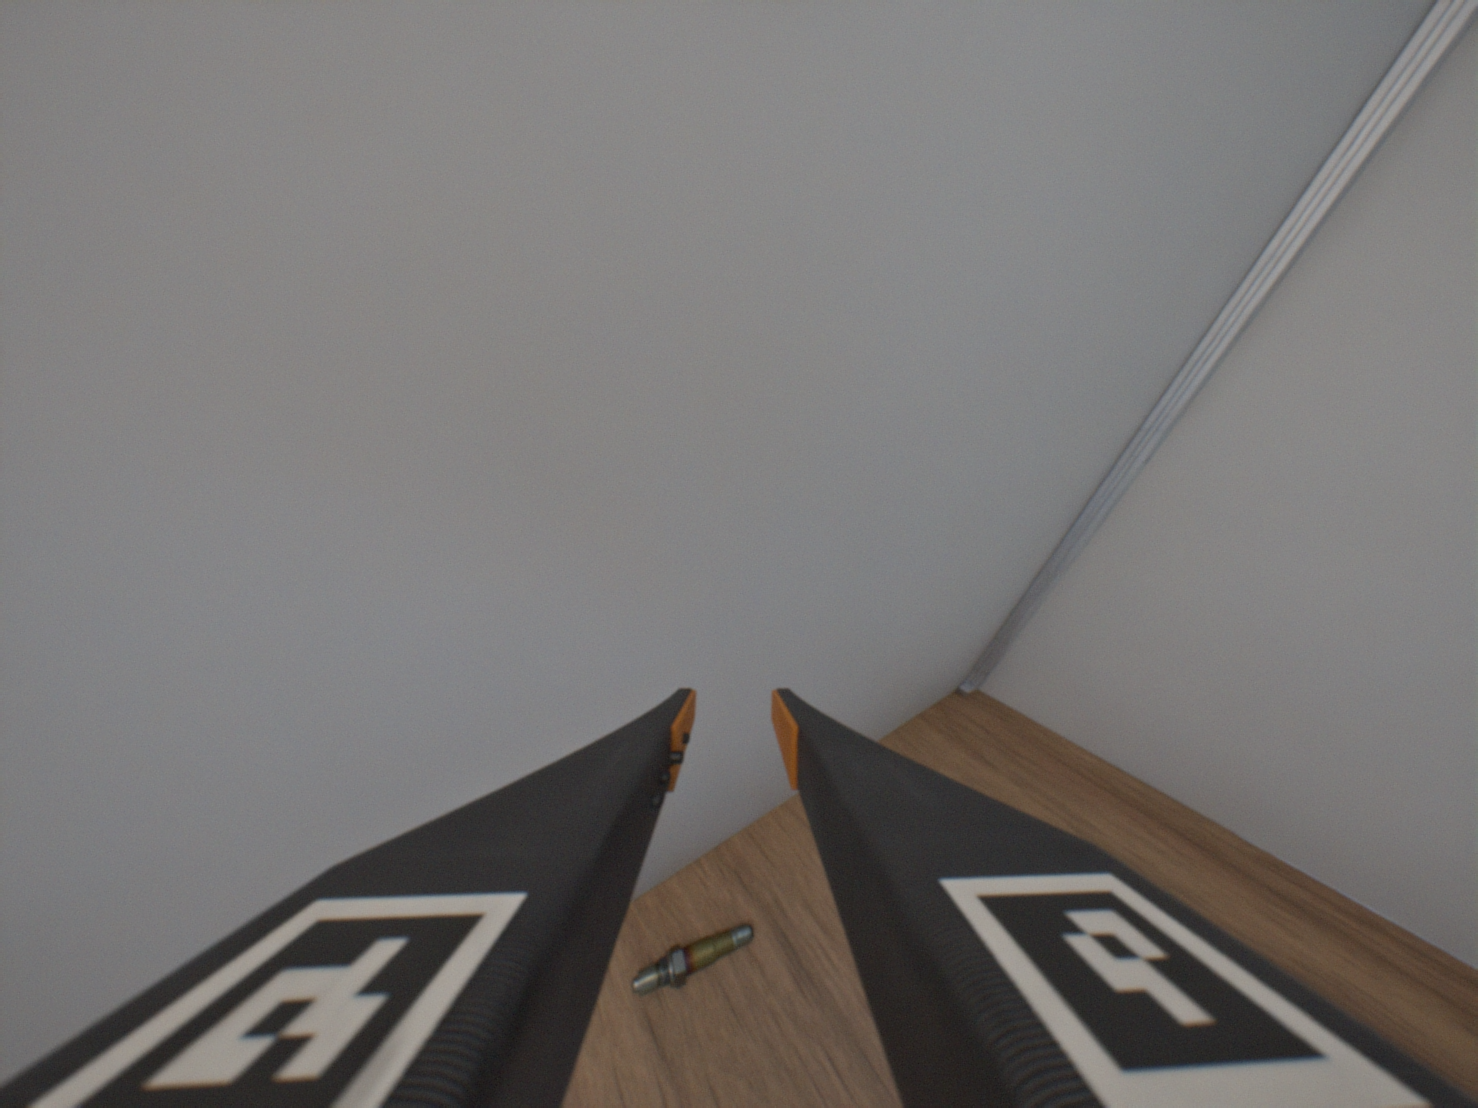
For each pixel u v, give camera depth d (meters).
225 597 0.079
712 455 0.125
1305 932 0.334
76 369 0.057
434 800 0.140
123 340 0.058
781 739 0.078
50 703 0.074
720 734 0.239
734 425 0.123
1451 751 0.300
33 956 0.096
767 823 0.387
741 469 0.134
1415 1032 0.280
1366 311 0.278
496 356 0.082
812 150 0.093
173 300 0.058
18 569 0.064
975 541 0.297
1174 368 0.332
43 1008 0.105
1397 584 0.298
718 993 0.272
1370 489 0.296
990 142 0.118
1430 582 0.288
